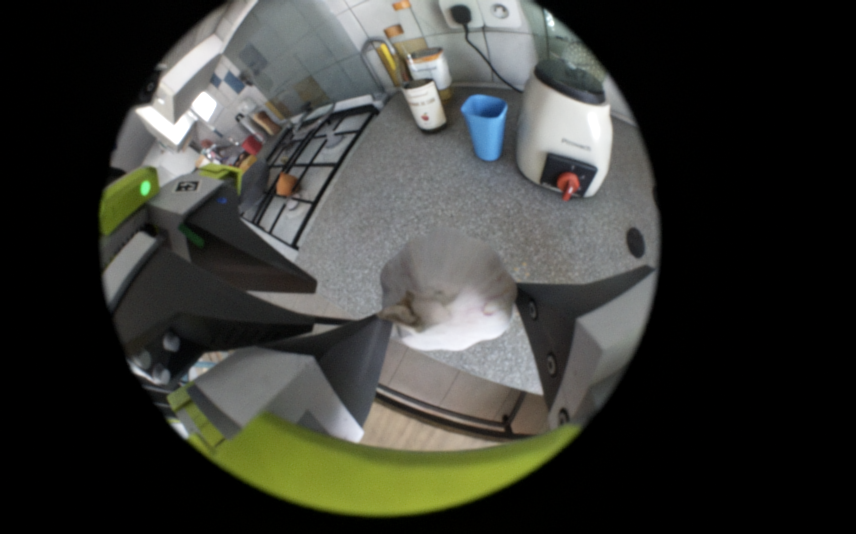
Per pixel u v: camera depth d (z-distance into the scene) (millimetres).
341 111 671
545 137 172
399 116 455
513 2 115
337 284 332
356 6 264
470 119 236
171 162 1933
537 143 188
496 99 223
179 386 135
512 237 239
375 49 400
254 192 575
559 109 135
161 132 894
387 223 338
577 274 174
